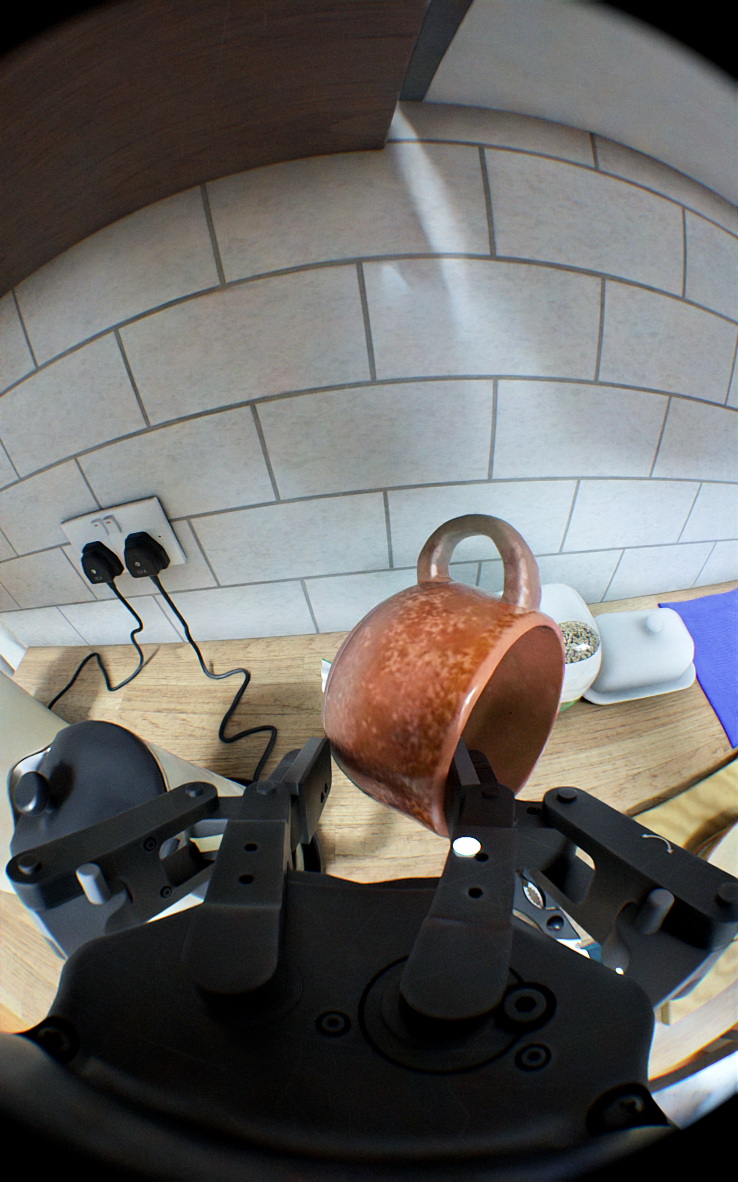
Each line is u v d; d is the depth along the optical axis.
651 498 0.319
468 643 0.102
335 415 0.279
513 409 0.269
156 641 0.493
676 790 0.242
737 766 0.215
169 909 0.113
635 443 0.277
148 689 0.438
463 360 0.244
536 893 0.219
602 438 0.279
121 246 0.160
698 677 0.318
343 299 0.213
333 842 0.287
